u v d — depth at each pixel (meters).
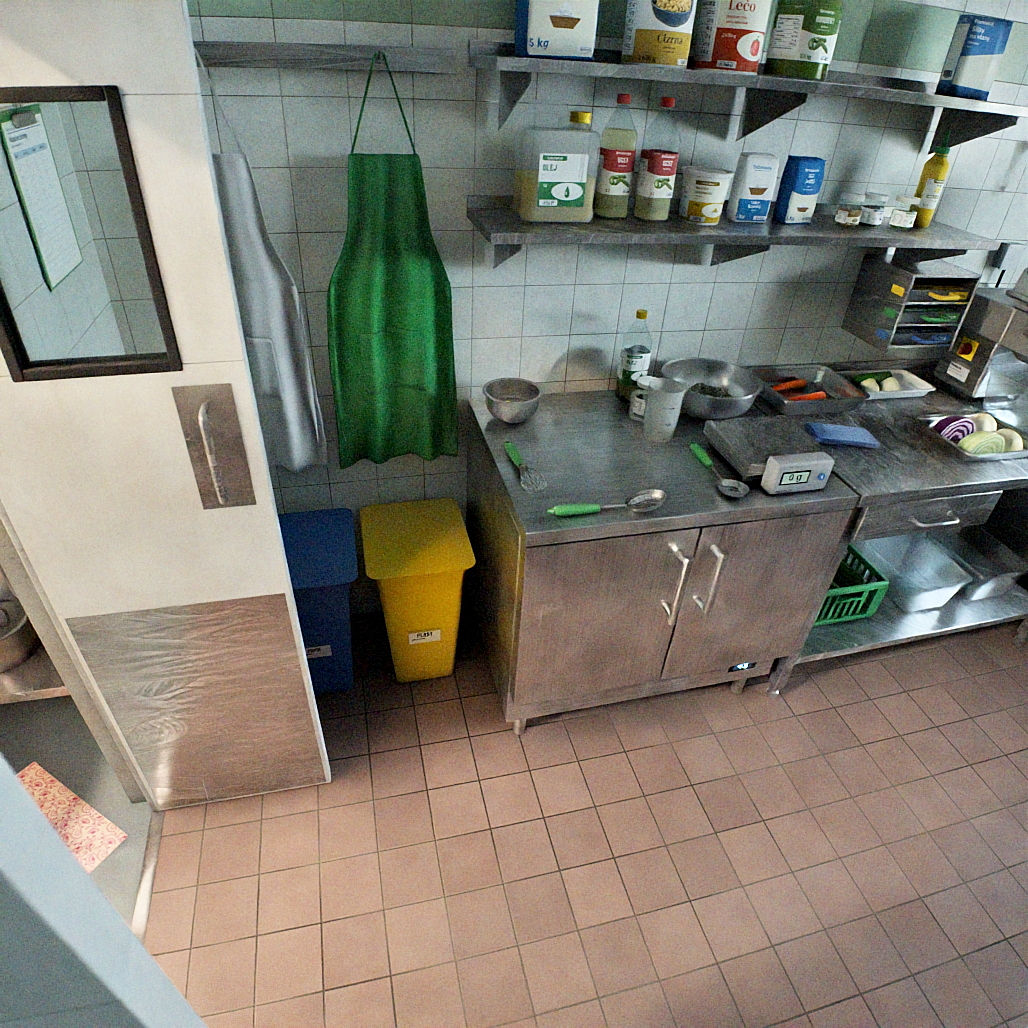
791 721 2.141
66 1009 0.356
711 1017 1.444
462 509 2.269
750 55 1.424
